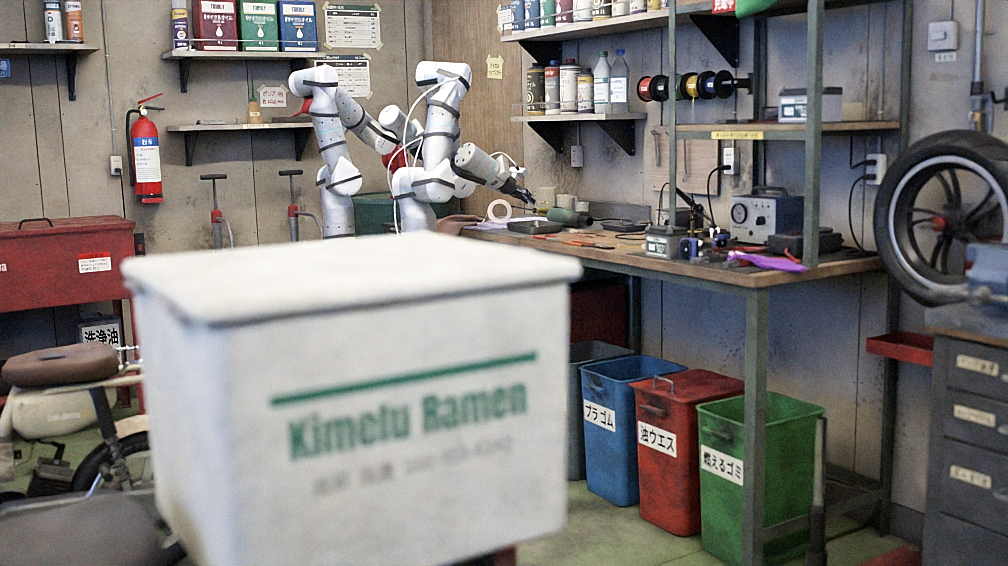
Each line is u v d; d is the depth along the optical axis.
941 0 2.547
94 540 1.089
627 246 3.045
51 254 3.769
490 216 3.780
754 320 2.461
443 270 1.142
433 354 1.112
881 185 2.466
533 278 1.164
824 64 2.900
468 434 1.153
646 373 3.368
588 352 3.607
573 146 4.004
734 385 2.938
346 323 1.049
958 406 1.926
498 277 1.138
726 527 2.695
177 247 4.569
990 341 1.843
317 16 4.787
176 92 4.478
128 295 3.942
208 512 1.068
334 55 4.857
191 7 4.465
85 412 2.520
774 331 3.190
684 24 3.401
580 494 3.246
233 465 1.008
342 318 1.046
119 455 2.577
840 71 2.853
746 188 3.231
